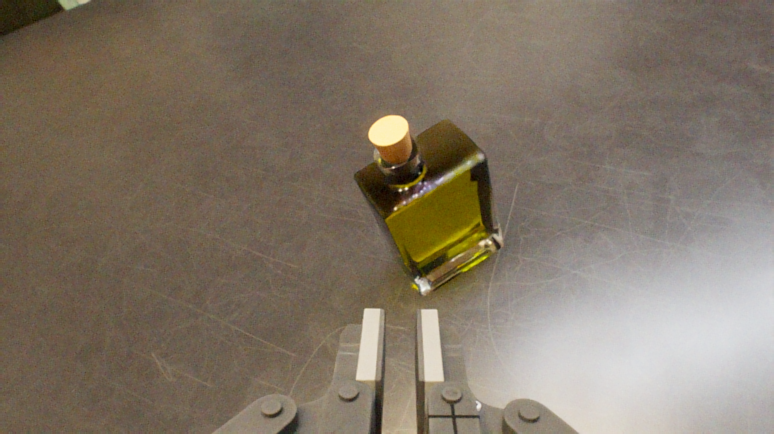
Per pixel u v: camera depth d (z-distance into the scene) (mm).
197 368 454
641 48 531
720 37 511
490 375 383
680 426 331
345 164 548
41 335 526
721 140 444
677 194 426
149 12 889
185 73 740
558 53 559
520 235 444
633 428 338
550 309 400
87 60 850
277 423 127
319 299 461
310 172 556
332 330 440
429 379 142
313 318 451
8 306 564
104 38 880
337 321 443
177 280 519
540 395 366
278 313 464
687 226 408
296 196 541
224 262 516
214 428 417
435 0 677
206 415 425
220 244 531
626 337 372
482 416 135
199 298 498
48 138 742
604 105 501
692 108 471
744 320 357
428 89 581
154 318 499
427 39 634
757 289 366
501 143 508
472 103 550
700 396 338
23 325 541
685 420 332
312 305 459
